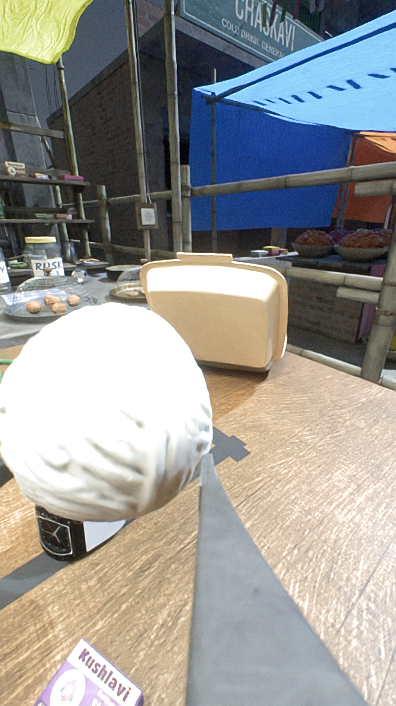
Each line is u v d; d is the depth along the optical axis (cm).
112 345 12.8
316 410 45.2
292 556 25.5
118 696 17.0
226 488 32.0
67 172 261.0
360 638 20.4
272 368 58.2
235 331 42.9
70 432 11.2
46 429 11.1
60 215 256.0
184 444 12.9
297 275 143.7
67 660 18.4
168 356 13.4
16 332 75.2
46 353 12.7
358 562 25.0
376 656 19.6
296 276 144.4
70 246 264.8
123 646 20.1
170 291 39.7
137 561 25.1
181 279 39.3
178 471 13.4
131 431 11.4
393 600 22.5
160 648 20.0
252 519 28.6
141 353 12.6
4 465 12.9
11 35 188.9
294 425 41.9
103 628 20.9
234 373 56.3
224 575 6.6
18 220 232.0
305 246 300.6
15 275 220.5
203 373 56.3
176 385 12.7
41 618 21.5
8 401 12.4
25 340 75.6
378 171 107.9
